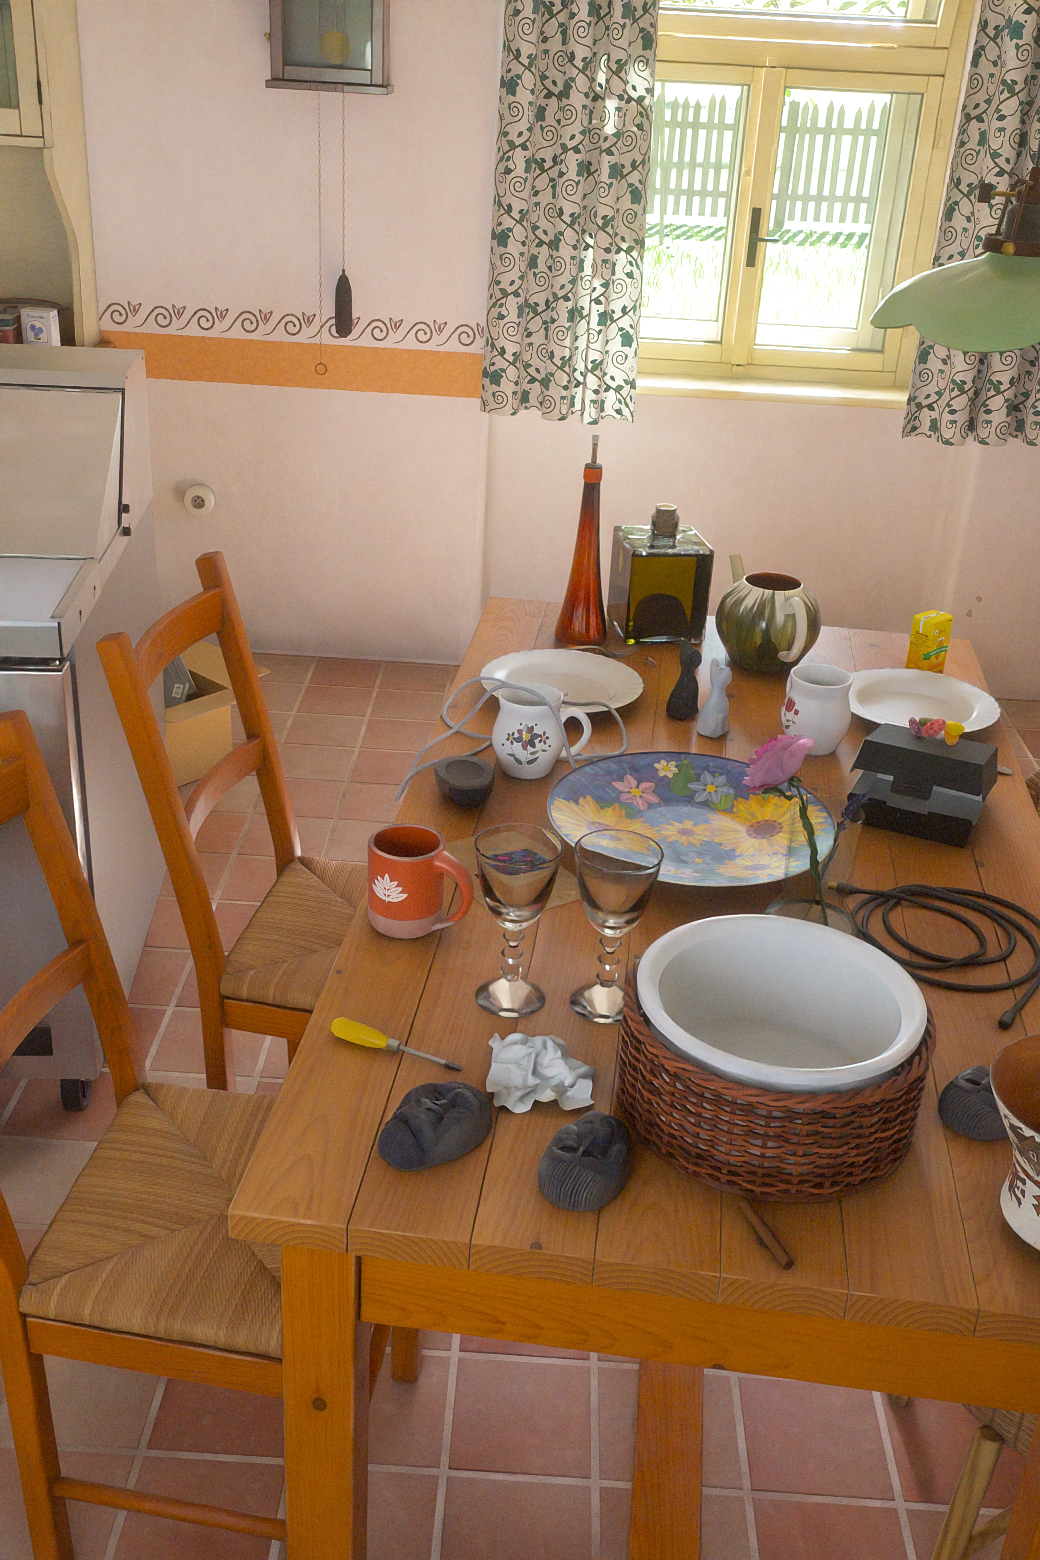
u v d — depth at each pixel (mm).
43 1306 1647
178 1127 1915
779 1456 2061
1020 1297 1279
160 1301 1649
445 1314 1405
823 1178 1355
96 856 2347
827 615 4599
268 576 4402
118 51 3815
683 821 1979
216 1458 2016
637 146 3811
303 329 4093
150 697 2808
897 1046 1357
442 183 3919
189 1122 1916
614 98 3678
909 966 1723
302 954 2276
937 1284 1287
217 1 3758
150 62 3823
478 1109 1412
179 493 4304
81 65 3833
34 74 3596
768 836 1940
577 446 4403
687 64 3966
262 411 4194
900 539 4488
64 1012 2355
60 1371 2128
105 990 1895
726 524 4488
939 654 2480
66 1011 2355
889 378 4306
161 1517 1933
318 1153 1393
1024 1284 1292
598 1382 2157
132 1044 1947
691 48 3960
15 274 4047
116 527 2467
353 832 3551
